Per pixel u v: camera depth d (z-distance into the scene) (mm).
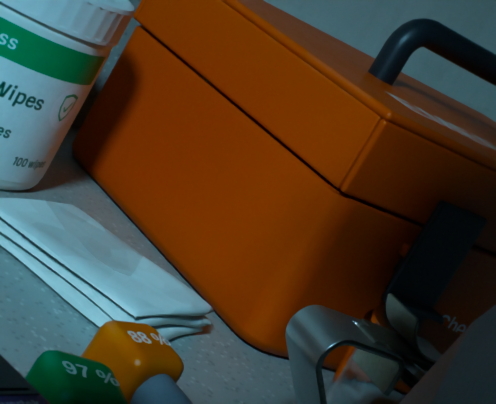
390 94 566
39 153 549
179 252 572
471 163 543
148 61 626
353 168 510
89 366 362
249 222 545
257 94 562
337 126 522
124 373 395
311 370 398
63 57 527
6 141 531
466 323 594
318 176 524
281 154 541
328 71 534
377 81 599
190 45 606
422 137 520
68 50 526
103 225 580
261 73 564
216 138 574
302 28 650
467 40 639
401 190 528
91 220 525
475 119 727
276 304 526
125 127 626
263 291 528
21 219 482
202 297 562
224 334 532
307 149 531
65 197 588
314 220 519
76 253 478
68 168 636
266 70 562
